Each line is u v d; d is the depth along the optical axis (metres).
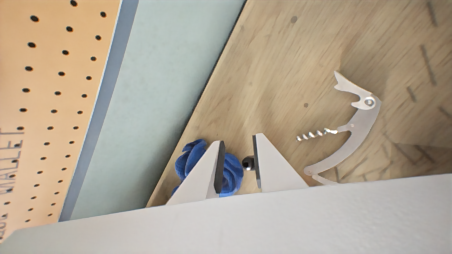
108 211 0.504
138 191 0.526
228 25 0.382
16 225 0.351
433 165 0.219
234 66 0.372
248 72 0.354
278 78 0.320
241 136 0.363
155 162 0.496
